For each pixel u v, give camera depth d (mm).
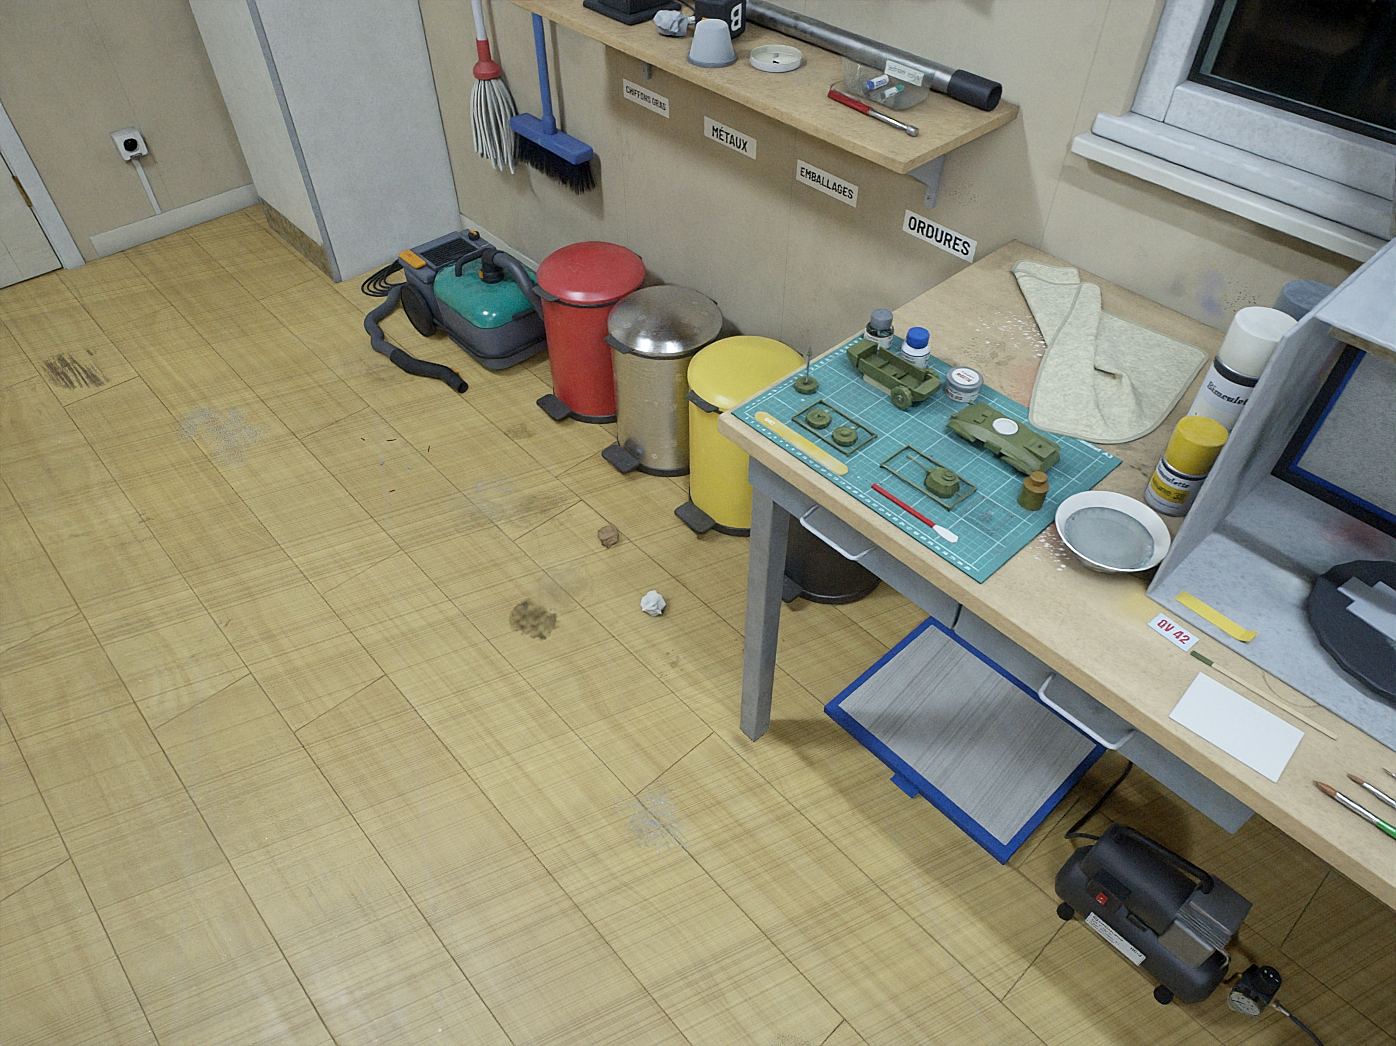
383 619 1939
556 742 1741
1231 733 884
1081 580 1015
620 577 2017
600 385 2276
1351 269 1181
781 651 1883
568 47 2141
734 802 1659
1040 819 1616
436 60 2610
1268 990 1291
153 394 2447
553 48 2185
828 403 1207
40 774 1697
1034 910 1528
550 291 2126
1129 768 1695
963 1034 1402
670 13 1561
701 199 2056
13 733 1755
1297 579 1009
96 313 2700
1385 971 1463
